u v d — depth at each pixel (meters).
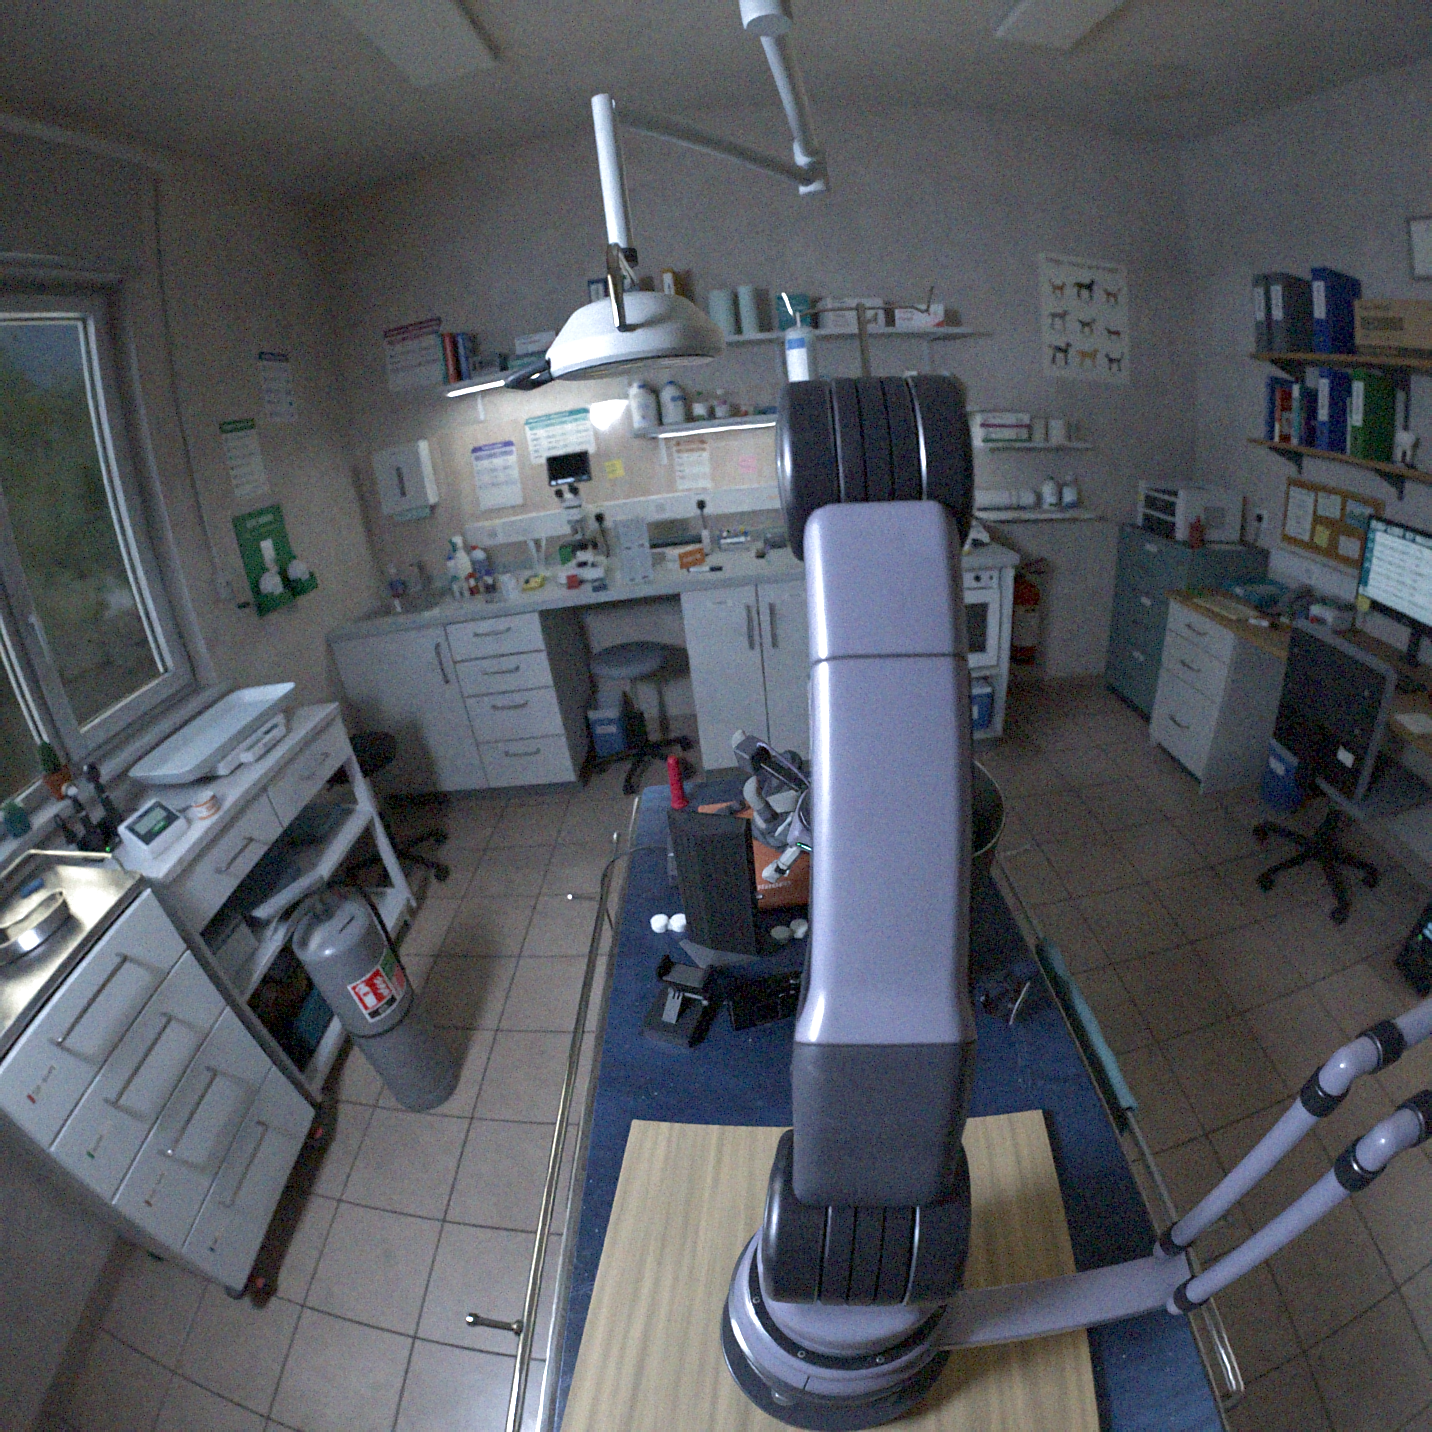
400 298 2.328
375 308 2.340
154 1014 0.849
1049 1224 0.446
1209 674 2.018
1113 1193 0.463
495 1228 1.100
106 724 1.307
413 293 2.322
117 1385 0.503
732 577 2.284
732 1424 0.325
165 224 1.238
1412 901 1.308
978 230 2.178
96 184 0.881
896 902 0.222
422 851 2.490
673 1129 0.626
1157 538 2.389
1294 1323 0.525
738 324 2.421
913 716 0.225
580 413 2.580
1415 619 1.271
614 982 0.862
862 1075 0.212
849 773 0.228
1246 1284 0.655
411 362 2.462
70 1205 0.738
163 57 0.726
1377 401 1.256
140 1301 0.728
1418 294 0.985
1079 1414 0.265
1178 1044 1.246
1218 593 2.128
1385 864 1.495
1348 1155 0.143
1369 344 1.155
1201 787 2.132
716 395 2.551
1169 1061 1.213
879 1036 0.214
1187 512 2.228
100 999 0.733
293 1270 0.929
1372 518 1.395
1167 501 2.333
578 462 2.405
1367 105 0.773
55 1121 0.552
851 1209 0.223
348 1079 1.471
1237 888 1.655
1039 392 2.487
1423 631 1.241
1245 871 1.710
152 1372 0.575
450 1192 1.179
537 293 2.352
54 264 0.866
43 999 0.617
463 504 2.751
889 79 1.707
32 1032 0.571
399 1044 1.300
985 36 1.305
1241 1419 0.411
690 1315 0.428
